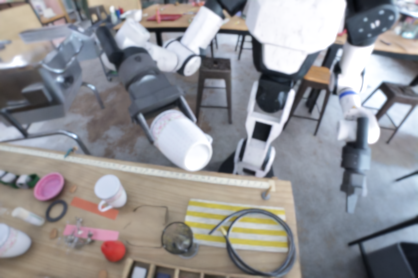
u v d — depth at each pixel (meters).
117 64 0.370
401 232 1.268
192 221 0.606
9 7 4.431
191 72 0.649
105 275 0.480
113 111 2.225
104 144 1.868
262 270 0.506
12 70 1.020
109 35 0.357
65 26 1.452
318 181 1.603
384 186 1.548
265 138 0.922
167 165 1.713
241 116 2.170
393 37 1.860
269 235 0.573
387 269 0.952
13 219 0.574
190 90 2.512
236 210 0.633
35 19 2.650
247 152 0.956
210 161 1.749
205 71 1.678
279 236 0.570
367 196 1.486
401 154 1.813
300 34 0.476
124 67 0.359
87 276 0.477
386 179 1.599
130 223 0.596
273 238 0.566
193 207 0.639
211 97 2.408
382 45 1.658
